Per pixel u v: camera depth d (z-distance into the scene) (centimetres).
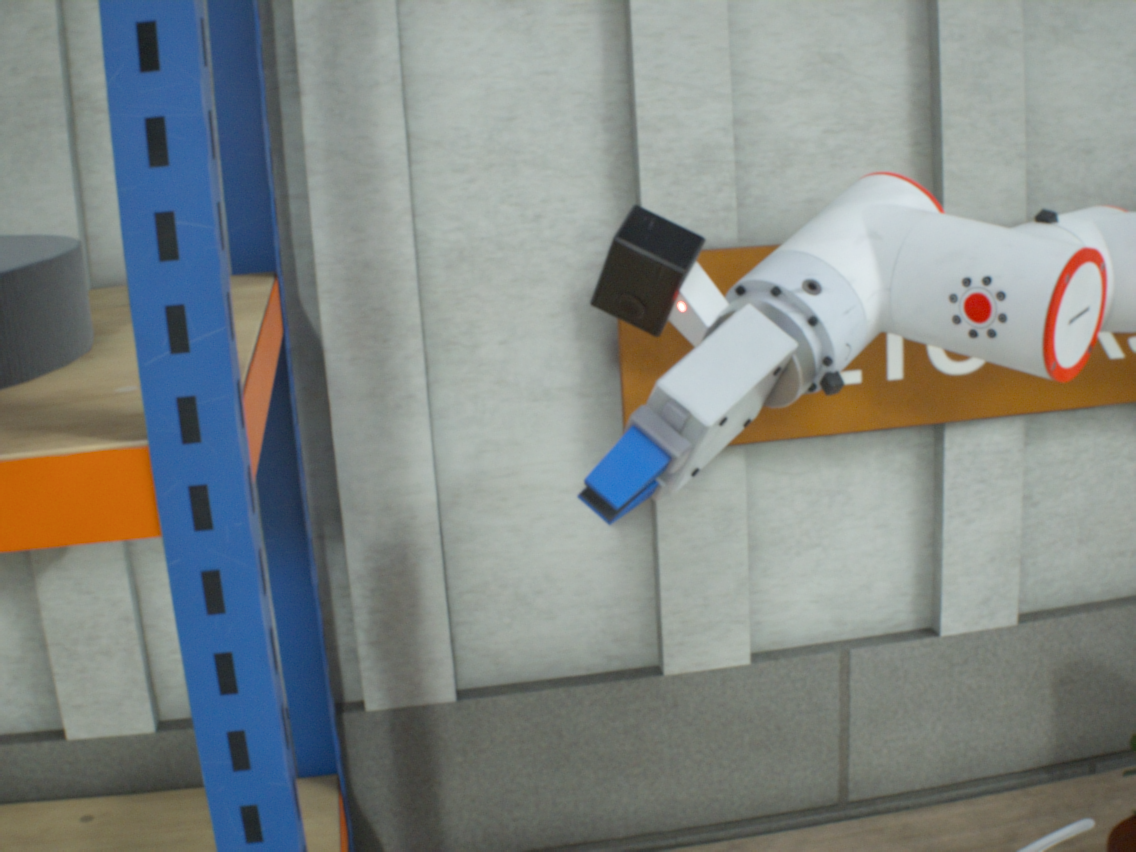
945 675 123.2
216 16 98.9
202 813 109.0
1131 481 124.2
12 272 68.4
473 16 104.6
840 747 123.2
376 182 104.4
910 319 80.8
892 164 113.0
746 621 118.5
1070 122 114.7
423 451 110.1
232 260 103.6
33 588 109.7
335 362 107.2
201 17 54.5
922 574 122.7
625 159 109.3
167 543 57.5
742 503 115.7
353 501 110.2
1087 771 128.9
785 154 111.3
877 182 85.6
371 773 116.2
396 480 110.3
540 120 107.4
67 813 109.2
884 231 81.5
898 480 120.0
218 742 60.0
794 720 121.7
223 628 58.8
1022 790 124.9
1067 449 122.2
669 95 106.4
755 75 109.3
